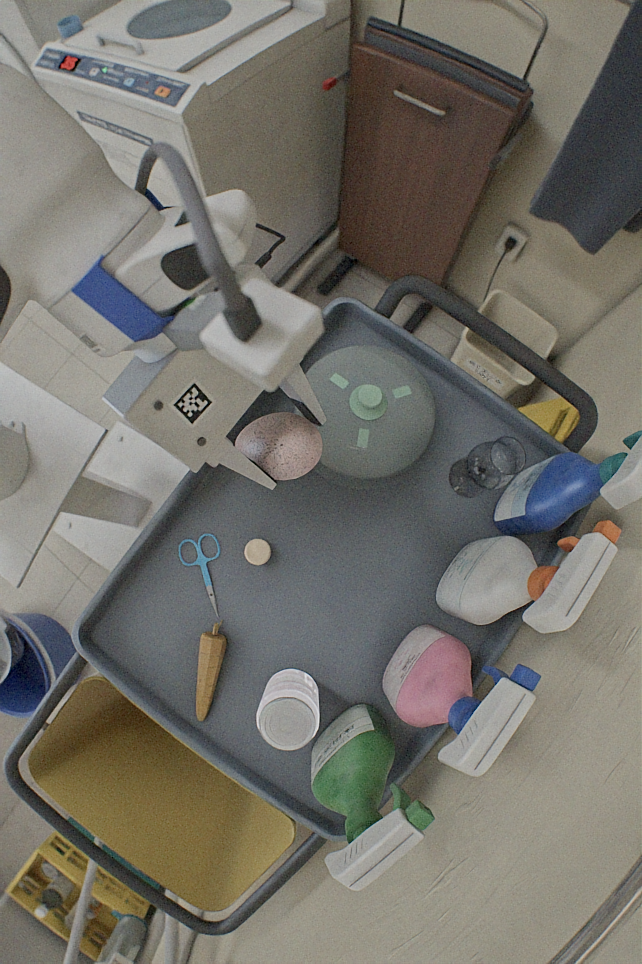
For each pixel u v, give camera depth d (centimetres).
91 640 53.6
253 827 65.0
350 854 26.9
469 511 56.9
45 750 55.4
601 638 40.3
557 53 63.5
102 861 45.7
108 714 77.6
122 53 67.5
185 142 75.2
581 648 42.4
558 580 30.8
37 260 19.0
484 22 66.3
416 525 56.6
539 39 59.3
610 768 27.5
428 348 57.3
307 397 35.7
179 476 145.9
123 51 67.7
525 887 25.1
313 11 71.6
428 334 156.0
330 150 116.8
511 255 121.5
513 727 27.2
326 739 47.7
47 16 69.4
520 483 52.1
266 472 36.3
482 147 79.9
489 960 21.5
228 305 14.7
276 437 36.1
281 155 100.7
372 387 50.8
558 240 107.7
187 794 71.9
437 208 104.6
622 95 54.7
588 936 13.1
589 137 66.0
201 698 50.9
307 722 41.5
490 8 62.6
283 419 36.8
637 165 64.1
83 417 76.2
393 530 56.6
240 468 34.0
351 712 49.8
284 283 152.0
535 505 45.3
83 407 152.3
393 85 78.0
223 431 30.0
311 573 55.7
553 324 137.5
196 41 67.5
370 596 55.1
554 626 29.8
